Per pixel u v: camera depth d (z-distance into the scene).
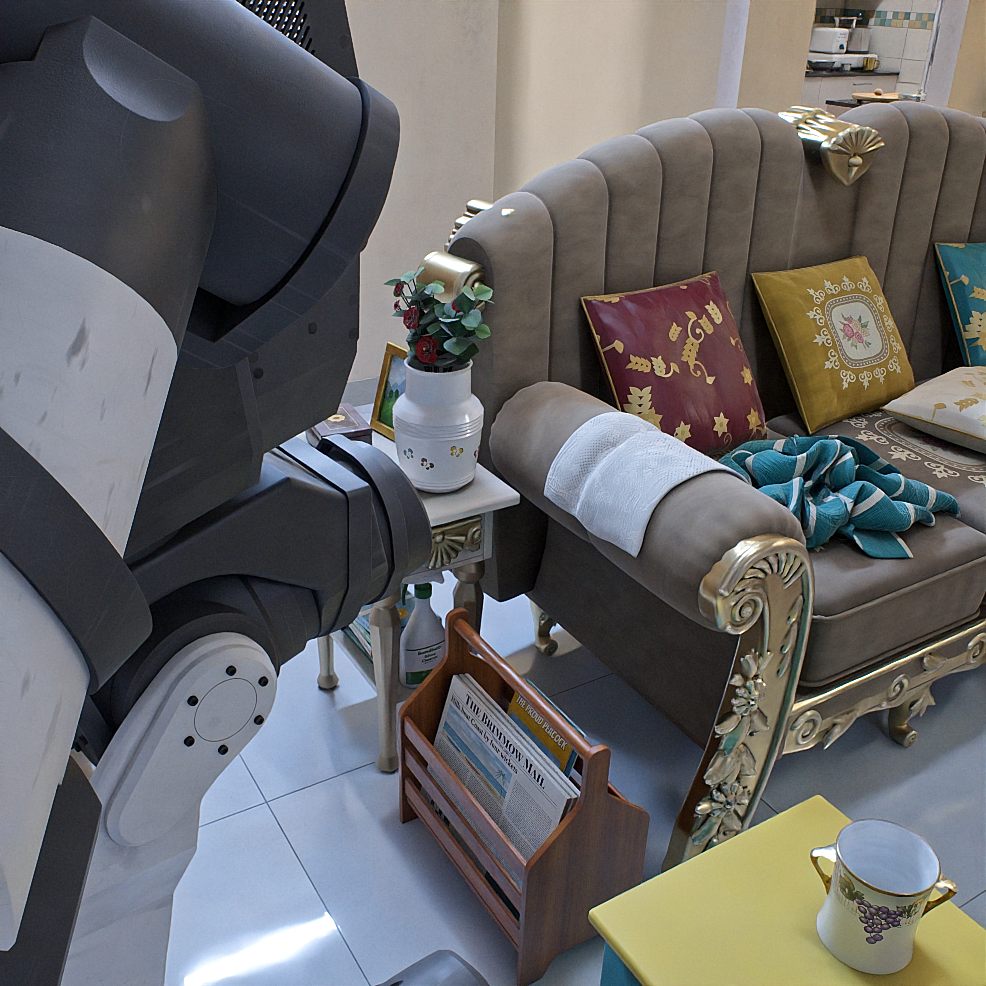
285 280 0.342
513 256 1.823
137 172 0.276
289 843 1.758
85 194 0.264
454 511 1.682
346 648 2.004
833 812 1.307
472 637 1.628
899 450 2.122
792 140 2.173
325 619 0.718
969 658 1.925
